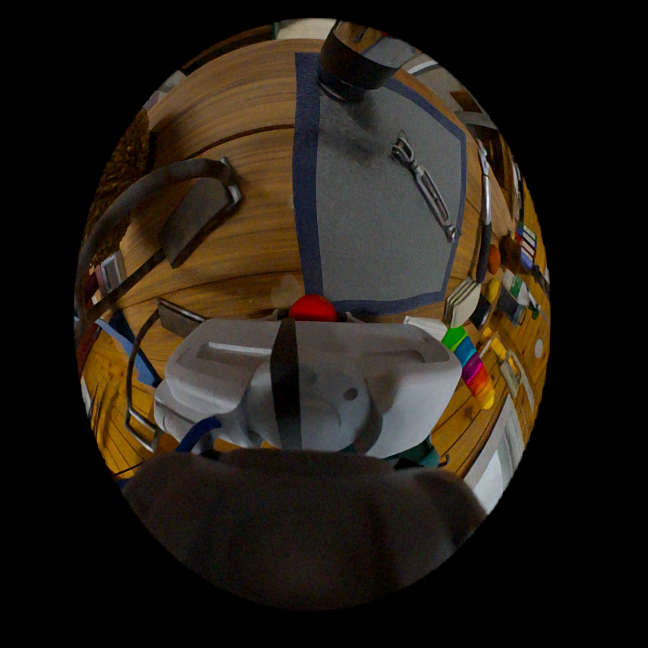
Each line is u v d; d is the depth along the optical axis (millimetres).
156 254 88
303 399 54
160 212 83
